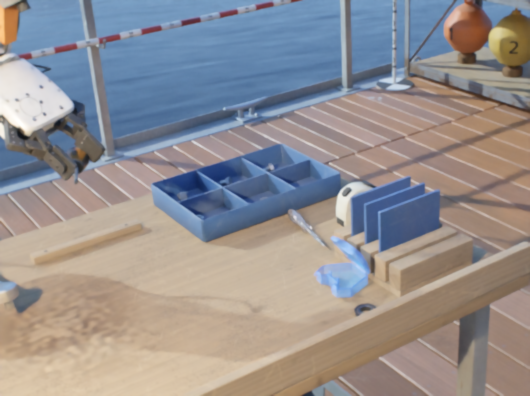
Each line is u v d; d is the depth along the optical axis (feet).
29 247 4.890
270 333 3.969
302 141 13.085
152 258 4.683
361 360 3.807
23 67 3.702
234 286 4.365
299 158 5.547
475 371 4.565
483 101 14.119
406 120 13.560
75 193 11.826
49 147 3.568
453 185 11.301
